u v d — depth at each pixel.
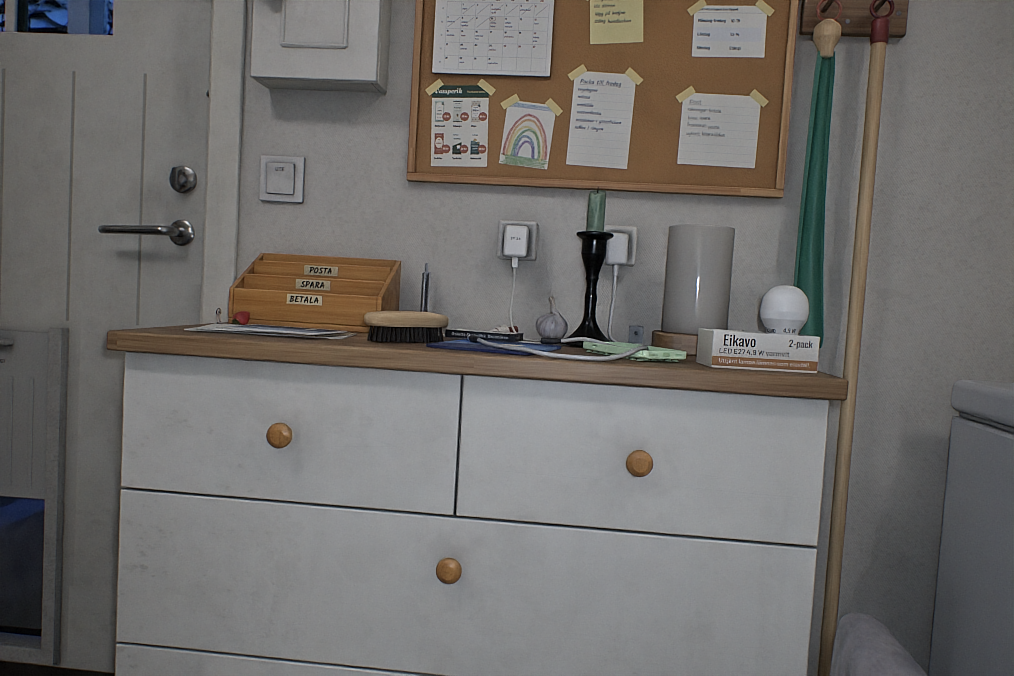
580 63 1.310
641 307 1.333
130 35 1.509
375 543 0.980
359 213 1.371
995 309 1.279
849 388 1.247
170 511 1.003
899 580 1.316
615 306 1.337
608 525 0.951
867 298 1.297
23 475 1.558
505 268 1.352
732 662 0.945
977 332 1.283
